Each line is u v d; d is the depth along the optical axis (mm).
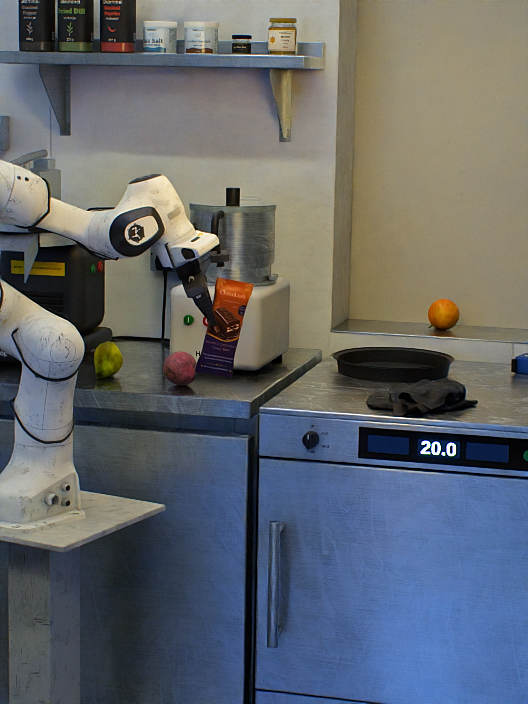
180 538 3282
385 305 4025
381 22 3913
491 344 3743
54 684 3070
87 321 3639
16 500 2940
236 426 3277
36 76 3926
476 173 3913
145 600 3325
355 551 3182
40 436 2987
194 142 3850
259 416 3187
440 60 3891
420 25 3889
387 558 3168
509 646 3132
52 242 3457
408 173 3956
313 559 3208
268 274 3525
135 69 3858
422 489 3126
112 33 3704
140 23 3836
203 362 3183
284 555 3223
